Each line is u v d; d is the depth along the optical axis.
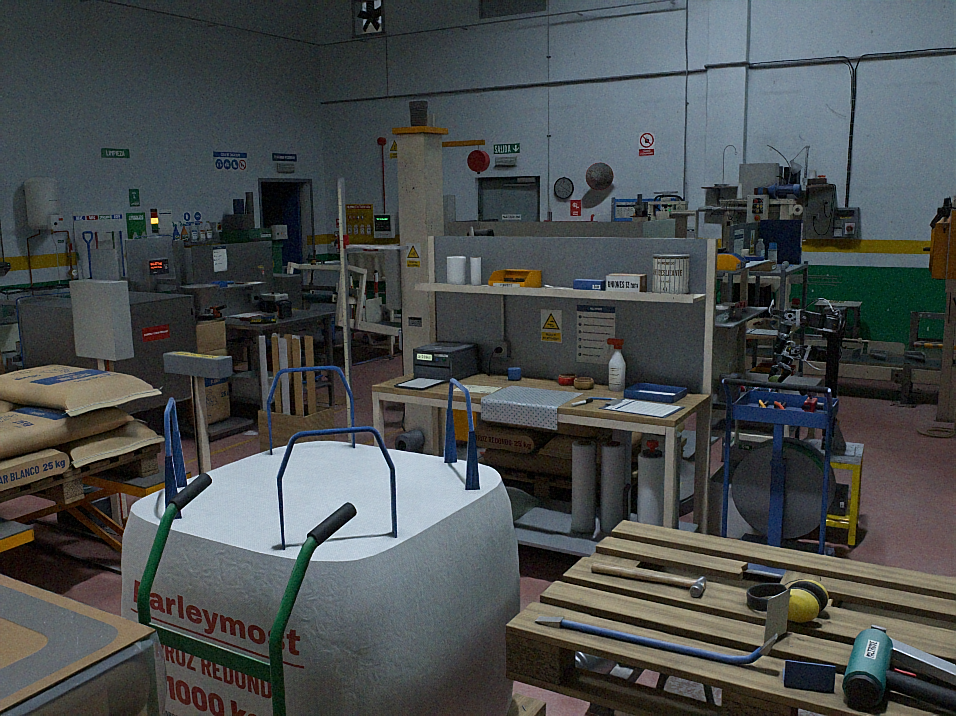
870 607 2.436
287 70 12.655
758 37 10.031
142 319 6.090
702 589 2.260
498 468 5.278
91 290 4.677
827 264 10.056
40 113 9.414
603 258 4.375
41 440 3.781
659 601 2.270
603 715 2.053
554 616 2.166
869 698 1.728
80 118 9.838
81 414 3.982
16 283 9.334
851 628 2.074
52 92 9.515
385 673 2.153
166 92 10.838
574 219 11.553
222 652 1.761
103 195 10.180
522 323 4.666
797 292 10.275
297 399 5.308
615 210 11.194
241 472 2.786
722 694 1.870
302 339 10.240
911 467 5.848
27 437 3.726
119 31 10.182
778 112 10.056
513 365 4.736
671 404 4.013
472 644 2.483
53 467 3.802
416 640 2.232
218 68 11.532
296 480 2.646
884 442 6.445
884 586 2.330
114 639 1.306
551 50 11.331
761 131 10.185
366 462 2.854
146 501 2.545
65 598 1.444
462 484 2.643
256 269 7.839
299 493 2.535
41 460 3.749
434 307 4.921
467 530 2.464
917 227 9.521
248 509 2.437
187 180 11.237
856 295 9.952
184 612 2.306
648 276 4.272
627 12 10.750
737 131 10.169
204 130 11.413
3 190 9.125
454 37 12.010
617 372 4.277
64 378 4.174
